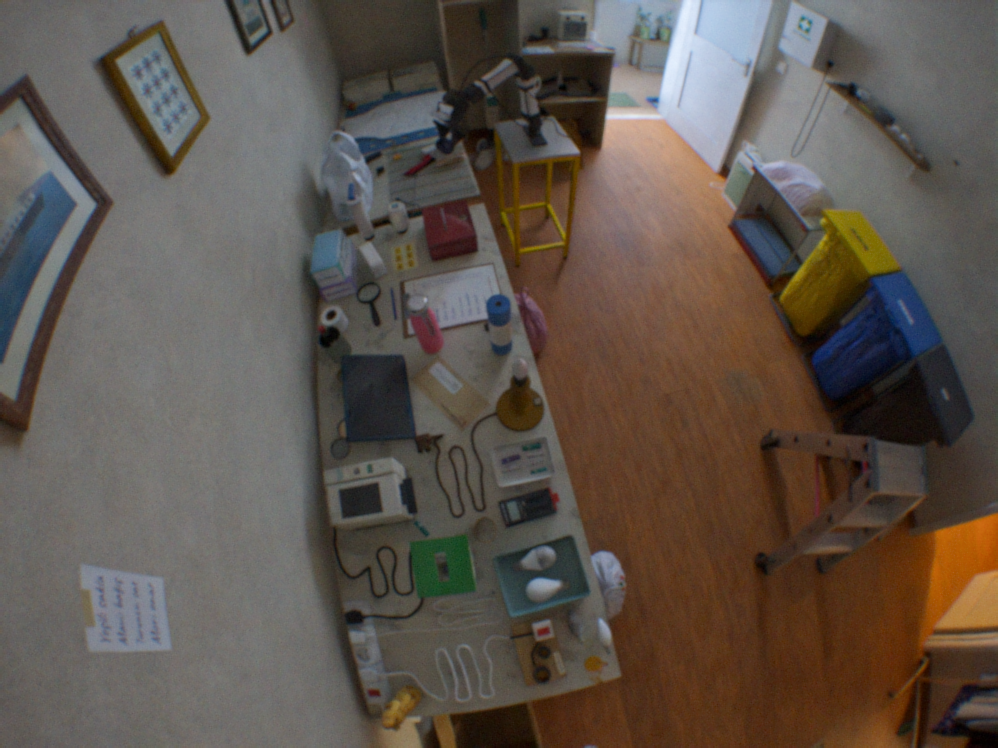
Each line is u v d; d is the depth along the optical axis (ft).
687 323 6.695
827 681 3.618
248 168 2.736
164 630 1.031
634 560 5.091
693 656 4.343
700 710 3.906
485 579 2.928
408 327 3.948
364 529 3.133
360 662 2.509
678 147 9.239
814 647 3.997
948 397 3.045
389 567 2.990
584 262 7.368
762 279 7.105
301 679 1.878
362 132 5.816
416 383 3.690
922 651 3.139
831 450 3.815
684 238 7.611
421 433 3.485
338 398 3.670
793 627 4.252
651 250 7.467
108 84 0.858
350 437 3.161
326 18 5.397
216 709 1.060
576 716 4.114
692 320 6.719
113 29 0.689
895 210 3.971
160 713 0.733
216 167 2.192
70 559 0.688
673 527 5.243
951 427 2.858
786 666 3.963
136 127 1.210
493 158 8.982
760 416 5.858
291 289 3.571
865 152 4.120
